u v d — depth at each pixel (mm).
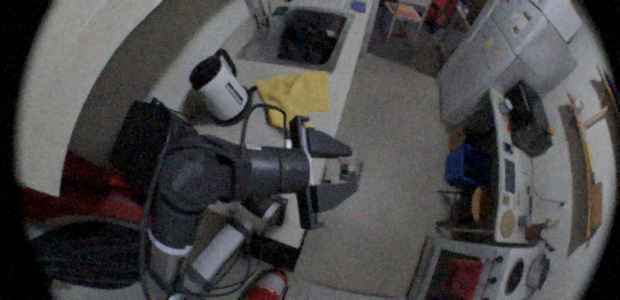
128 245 296
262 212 369
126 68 276
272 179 174
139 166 232
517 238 539
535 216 544
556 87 419
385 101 1680
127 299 212
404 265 1189
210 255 262
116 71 245
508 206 616
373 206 1368
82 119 170
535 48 396
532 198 592
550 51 303
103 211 215
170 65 441
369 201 1382
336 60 694
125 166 232
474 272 529
